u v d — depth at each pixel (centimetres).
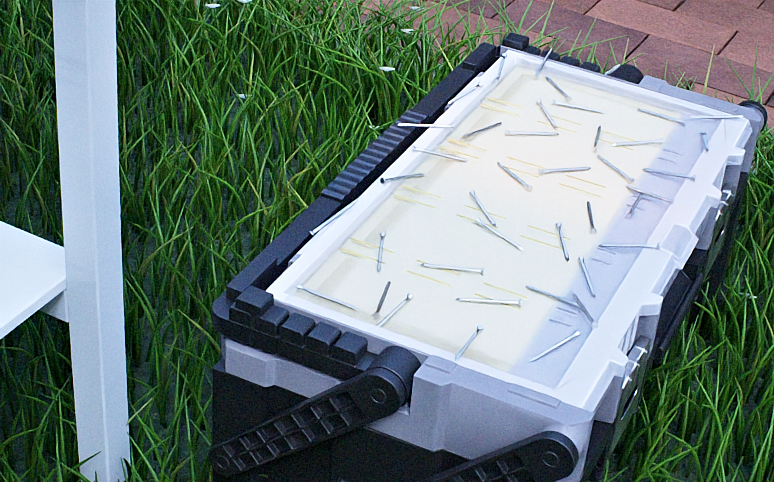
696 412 131.0
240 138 168.7
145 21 193.2
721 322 140.0
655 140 132.1
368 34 184.9
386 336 103.9
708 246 126.9
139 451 114.9
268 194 163.2
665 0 219.1
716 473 117.0
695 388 140.1
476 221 118.2
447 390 100.2
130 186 150.1
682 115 138.8
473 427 101.1
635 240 118.5
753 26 214.3
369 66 173.8
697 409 126.8
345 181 122.2
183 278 137.4
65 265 107.8
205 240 154.5
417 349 102.9
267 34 178.2
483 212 119.8
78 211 104.2
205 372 136.2
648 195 123.5
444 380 100.1
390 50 183.9
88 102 98.6
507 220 119.4
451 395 100.5
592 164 128.3
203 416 119.9
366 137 174.0
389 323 114.4
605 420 106.4
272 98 171.1
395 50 171.1
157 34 186.6
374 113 179.3
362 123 173.1
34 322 140.3
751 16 217.3
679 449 128.6
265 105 164.9
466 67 142.0
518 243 116.7
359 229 117.3
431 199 121.2
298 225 116.6
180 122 175.2
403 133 129.9
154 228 155.7
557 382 102.2
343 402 103.5
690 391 135.3
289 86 180.5
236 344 107.4
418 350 102.7
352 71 176.1
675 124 136.0
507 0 213.9
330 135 168.4
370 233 117.1
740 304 142.6
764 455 126.3
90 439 116.3
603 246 116.9
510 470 99.1
